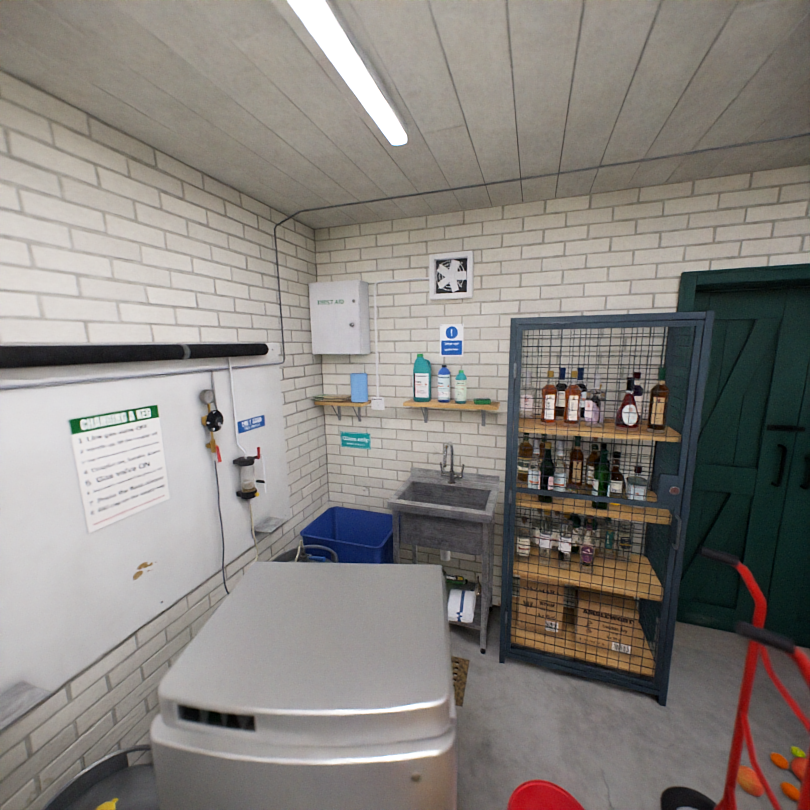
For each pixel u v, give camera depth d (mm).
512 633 2148
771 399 2030
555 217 2030
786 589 2161
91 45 968
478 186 1711
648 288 1950
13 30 925
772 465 2079
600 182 1825
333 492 2813
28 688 1108
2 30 929
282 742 857
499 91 1150
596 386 1878
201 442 1692
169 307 1544
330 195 1931
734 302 2008
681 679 1991
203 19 889
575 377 1881
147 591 1486
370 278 2424
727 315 2027
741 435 2118
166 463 1535
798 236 1736
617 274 1982
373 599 1201
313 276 2513
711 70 1085
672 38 967
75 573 1248
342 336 2388
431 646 1014
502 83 1115
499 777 1555
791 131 1418
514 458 1869
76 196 1223
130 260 1391
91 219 1264
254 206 1970
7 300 1076
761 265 1791
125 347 1311
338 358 2601
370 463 2665
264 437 2090
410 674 931
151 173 1450
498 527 2440
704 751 1651
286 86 1116
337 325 2386
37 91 1124
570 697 1893
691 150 1545
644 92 1171
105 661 1371
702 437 2162
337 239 2456
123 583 1397
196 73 1063
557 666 1989
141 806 1225
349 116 1265
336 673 937
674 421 1995
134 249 1398
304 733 849
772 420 2044
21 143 1094
